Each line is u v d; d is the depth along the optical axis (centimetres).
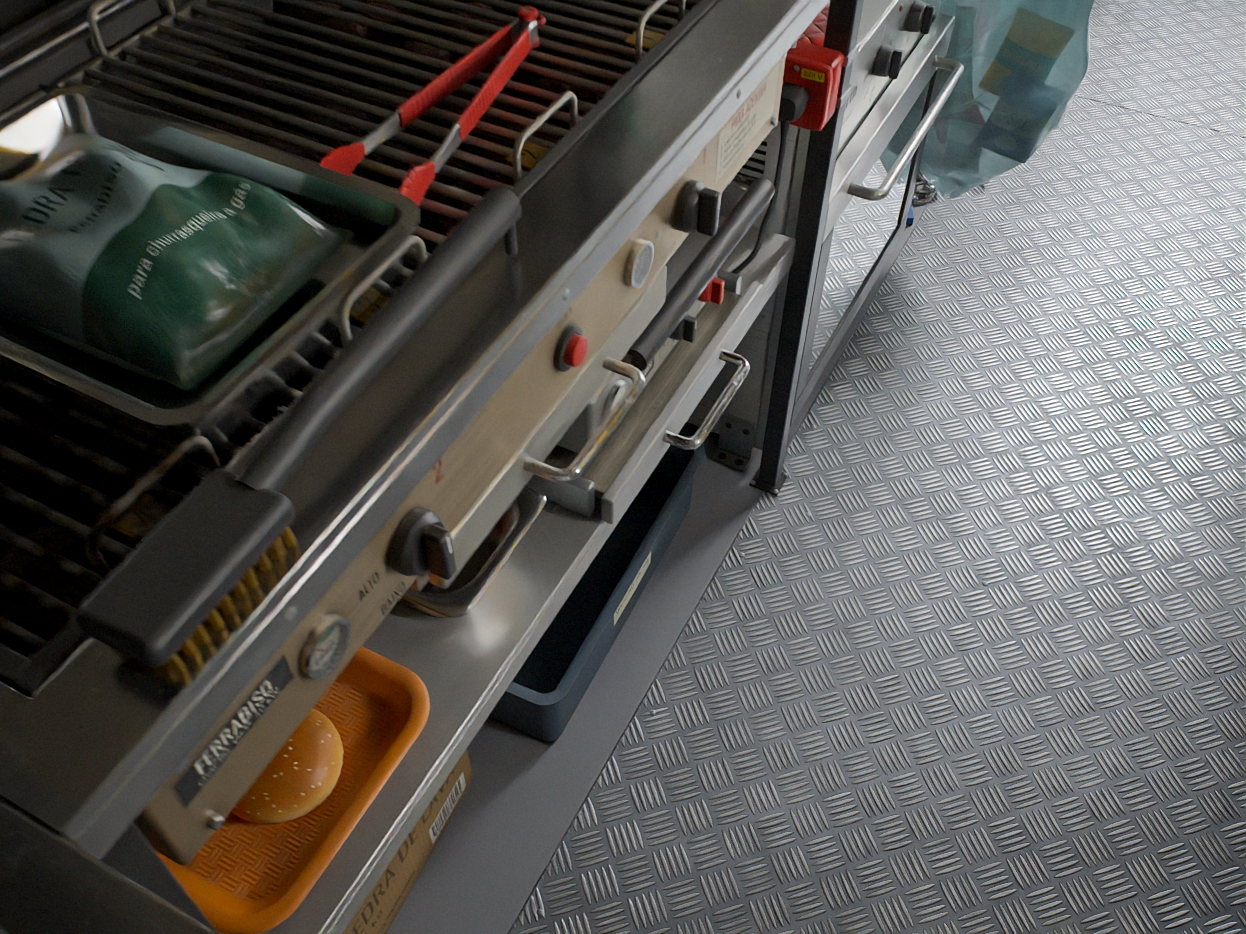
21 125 76.1
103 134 79.4
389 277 70.1
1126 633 158.6
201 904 82.9
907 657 155.9
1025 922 131.8
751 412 172.8
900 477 178.0
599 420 107.5
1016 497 175.4
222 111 91.8
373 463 59.2
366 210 71.2
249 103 85.8
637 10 96.1
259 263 66.1
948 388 191.4
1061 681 153.5
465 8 96.5
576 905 132.8
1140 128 246.1
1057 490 176.3
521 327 68.0
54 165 66.9
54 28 90.1
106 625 48.4
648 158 78.3
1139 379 193.2
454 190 78.4
